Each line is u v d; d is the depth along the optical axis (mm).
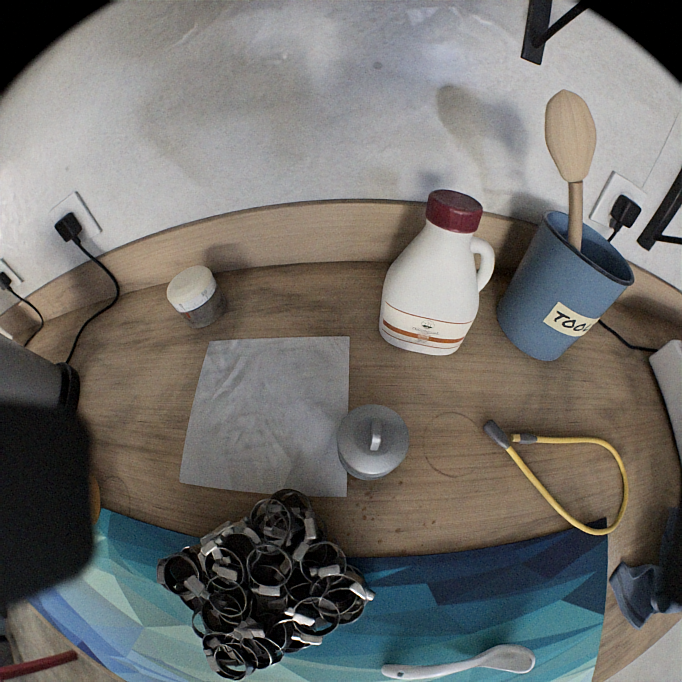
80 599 145
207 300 267
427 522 196
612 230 204
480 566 172
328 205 252
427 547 187
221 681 128
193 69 91
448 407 238
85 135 104
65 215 176
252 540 169
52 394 216
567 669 104
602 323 276
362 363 261
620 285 131
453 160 197
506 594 158
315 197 256
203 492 212
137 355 285
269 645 124
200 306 264
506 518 190
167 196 225
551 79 73
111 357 288
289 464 220
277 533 167
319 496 209
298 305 299
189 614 158
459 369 254
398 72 115
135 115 114
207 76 103
